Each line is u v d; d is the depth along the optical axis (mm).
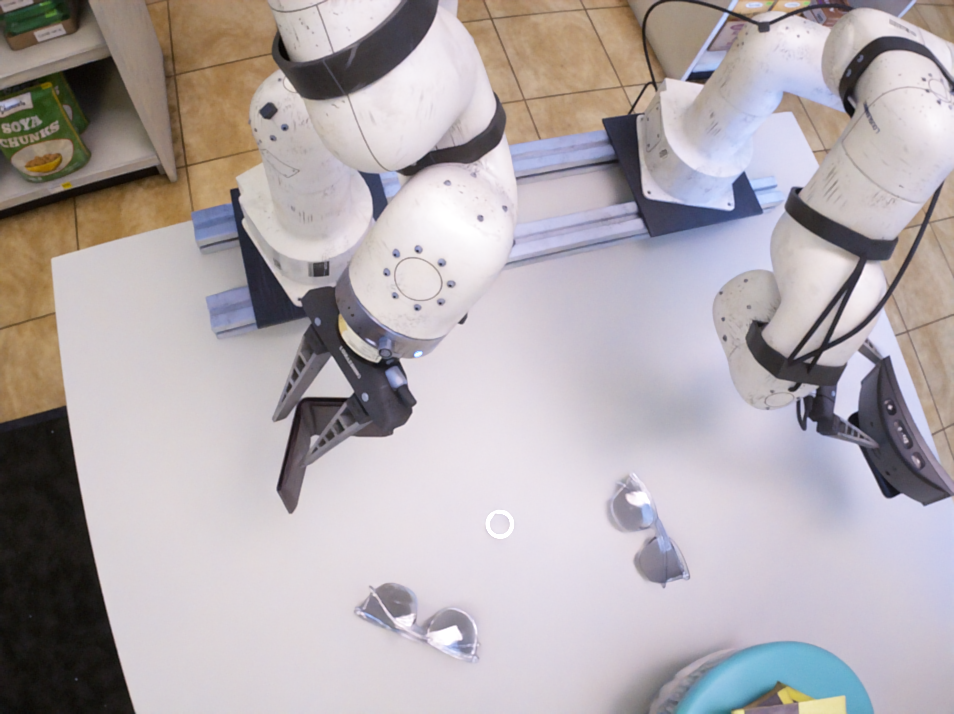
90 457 702
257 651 674
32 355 1423
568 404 802
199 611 676
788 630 762
